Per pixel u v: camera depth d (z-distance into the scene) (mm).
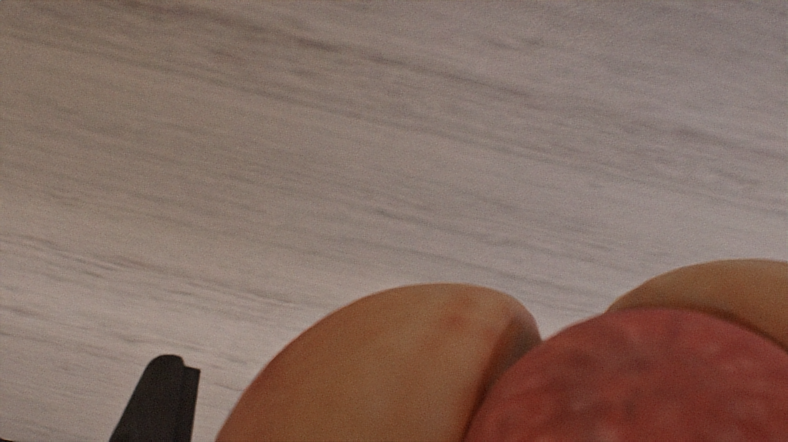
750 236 196
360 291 230
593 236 203
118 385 284
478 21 165
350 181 200
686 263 206
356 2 165
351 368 70
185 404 89
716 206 191
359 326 74
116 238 227
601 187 192
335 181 201
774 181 183
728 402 61
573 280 216
